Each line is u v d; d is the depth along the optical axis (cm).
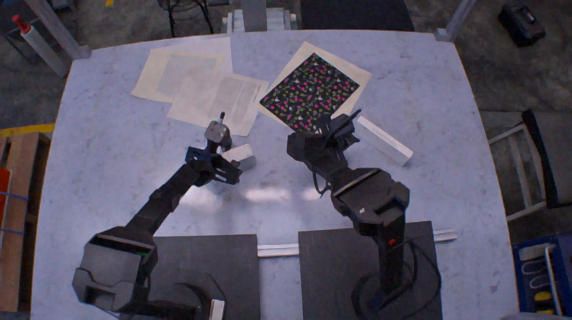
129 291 36.8
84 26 235.8
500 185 185.3
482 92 210.7
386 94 102.5
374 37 111.3
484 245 84.5
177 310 59.8
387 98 101.9
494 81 214.8
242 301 77.1
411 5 240.9
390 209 47.3
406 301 69.1
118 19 236.5
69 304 78.7
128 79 105.2
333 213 88.7
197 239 82.7
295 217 88.4
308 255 81.2
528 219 176.6
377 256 80.9
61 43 99.3
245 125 98.3
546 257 105.8
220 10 236.3
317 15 232.9
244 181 92.1
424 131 97.7
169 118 99.5
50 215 88.0
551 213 177.4
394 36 111.8
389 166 93.6
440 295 76.7
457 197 90.0
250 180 92.2
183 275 78.5
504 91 211.8
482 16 240.9
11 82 217.7
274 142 96.4
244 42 110.1
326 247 81.9
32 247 169.4
